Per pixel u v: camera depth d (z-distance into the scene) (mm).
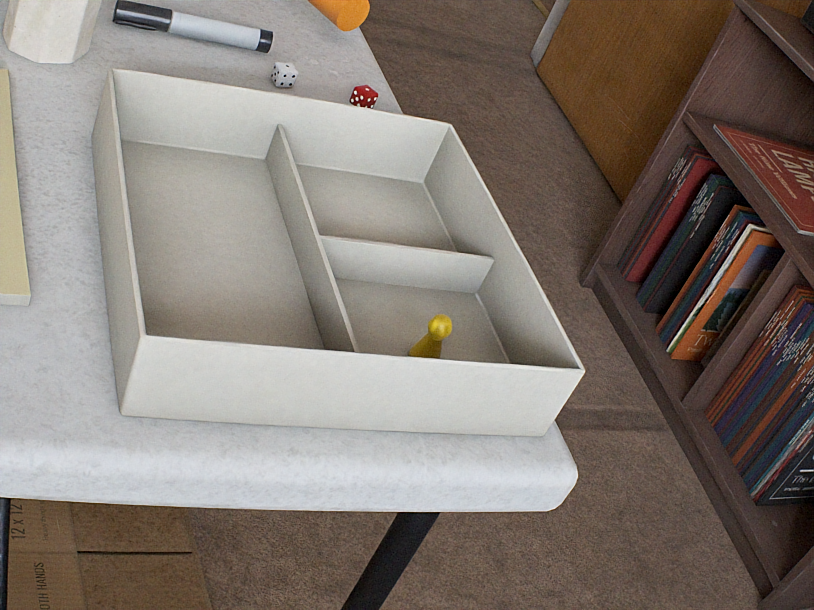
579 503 1727
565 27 2887
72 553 1267
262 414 552
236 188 707
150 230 640
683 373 2002
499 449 612
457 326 682
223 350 513
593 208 2527
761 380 1803
